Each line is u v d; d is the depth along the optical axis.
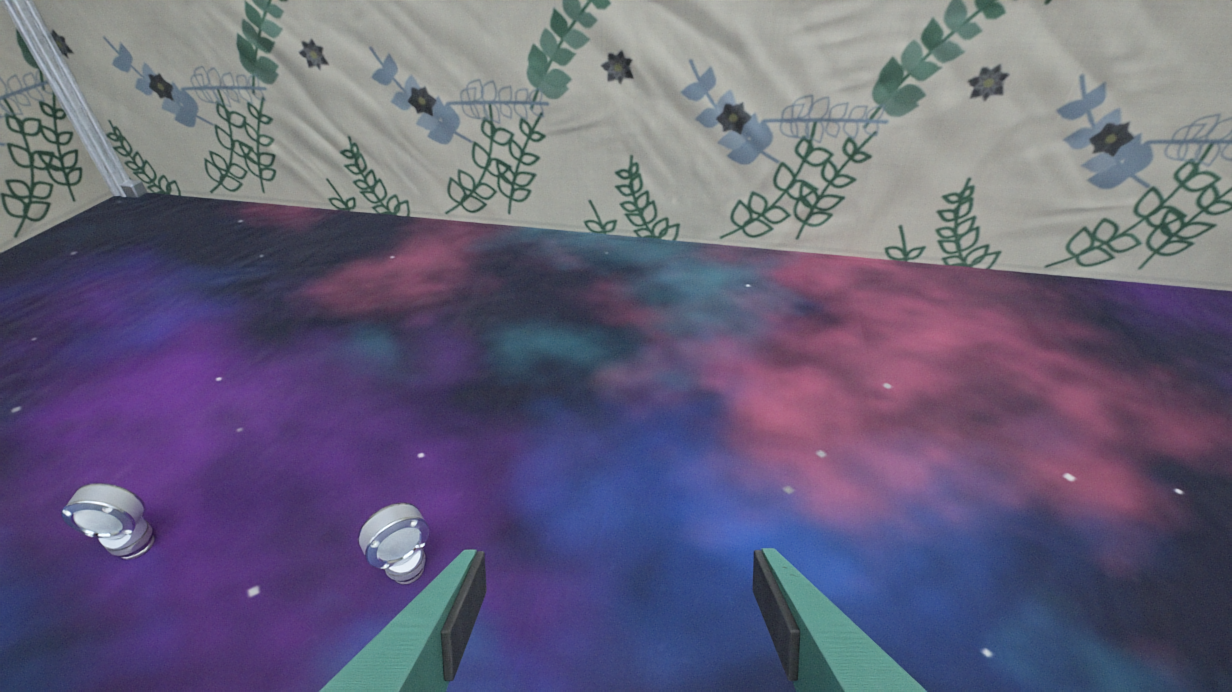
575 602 0.348
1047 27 0.492
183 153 0.755
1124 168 0.544
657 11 0.544
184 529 0.390
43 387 0.501
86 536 0.387
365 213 0.750
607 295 0.599
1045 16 0.487
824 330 0.549
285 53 0.644
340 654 0.326
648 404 0.476
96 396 0.491
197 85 0.690
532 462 0.431
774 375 0.501
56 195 0.732
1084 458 0.427
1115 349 0.523
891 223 0.621
